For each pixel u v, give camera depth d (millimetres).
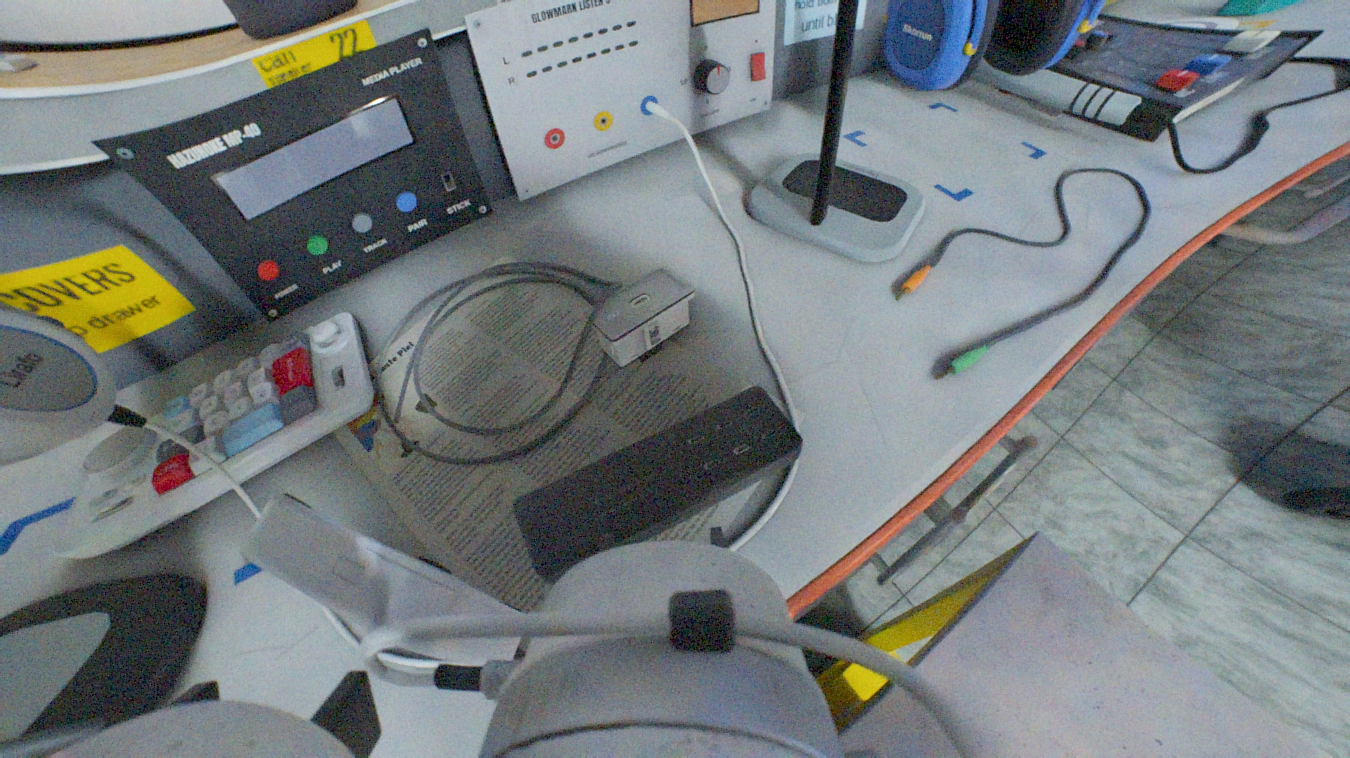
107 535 225
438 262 377
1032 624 321
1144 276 299
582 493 223
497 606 166
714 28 381
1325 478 1011
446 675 117
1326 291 1358
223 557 232
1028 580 341
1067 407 1193
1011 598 335
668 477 225
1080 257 316
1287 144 384
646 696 72
